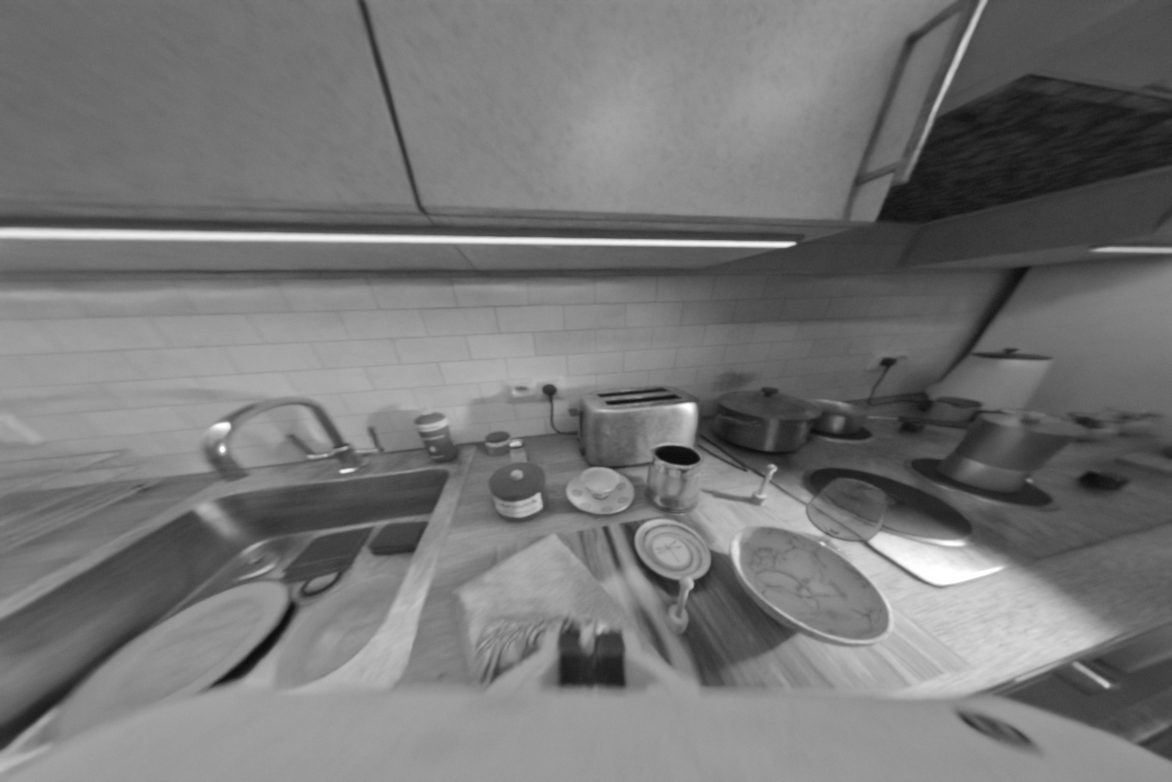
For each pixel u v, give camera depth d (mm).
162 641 381
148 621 404
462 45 181
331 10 165
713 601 295
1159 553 333
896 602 289
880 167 272
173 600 433
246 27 162
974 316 834
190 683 333
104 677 340
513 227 273
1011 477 421
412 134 197
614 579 324
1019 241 521
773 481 491
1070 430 380
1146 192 412
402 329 536
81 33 152
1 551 376
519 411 678
